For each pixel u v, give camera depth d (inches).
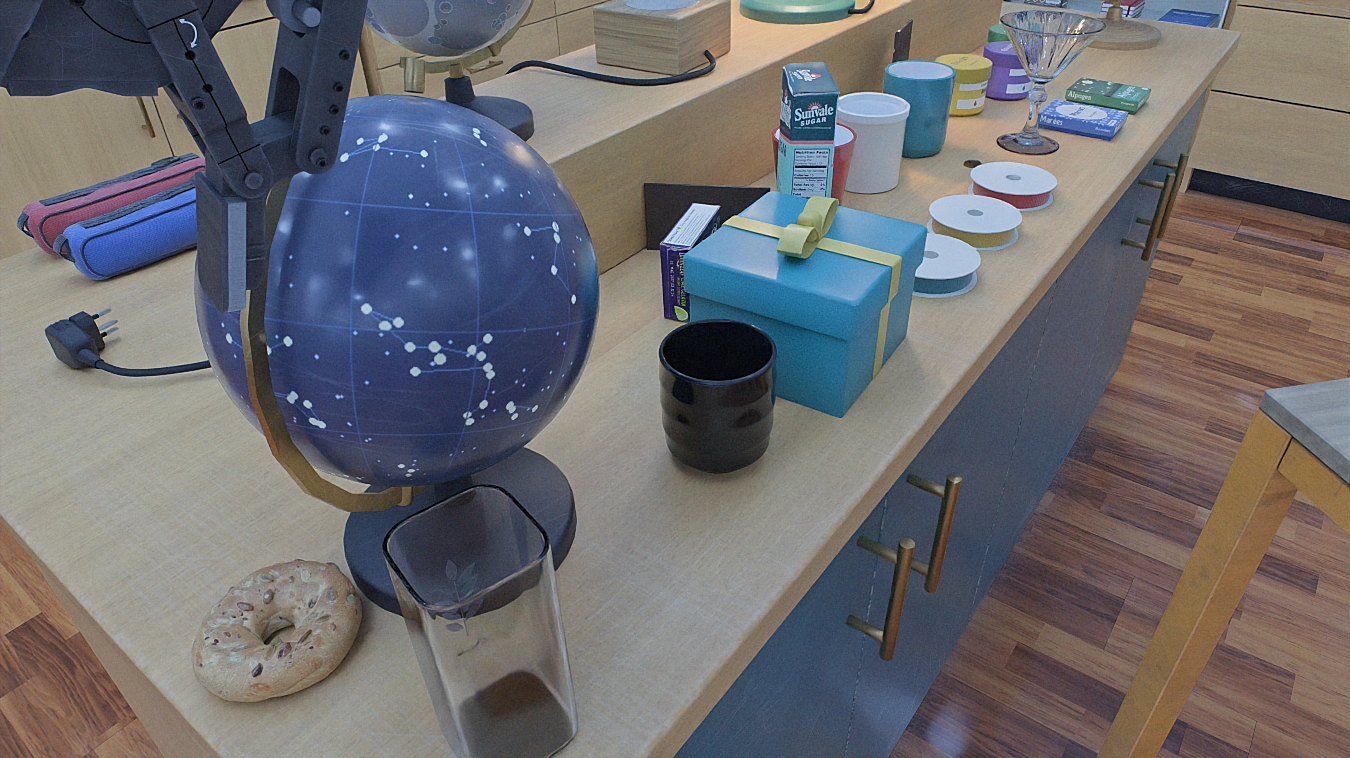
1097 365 61.31
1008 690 52.86
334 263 13.83
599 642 18.78
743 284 24.19
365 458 15.41
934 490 28.47
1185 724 50.48
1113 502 65.86
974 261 30.75
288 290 13.91
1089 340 53.65
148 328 30.25
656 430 24.72
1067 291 41.68
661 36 34.80
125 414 26.11
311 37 9.06
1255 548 25.13
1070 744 49.77
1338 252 97.49
